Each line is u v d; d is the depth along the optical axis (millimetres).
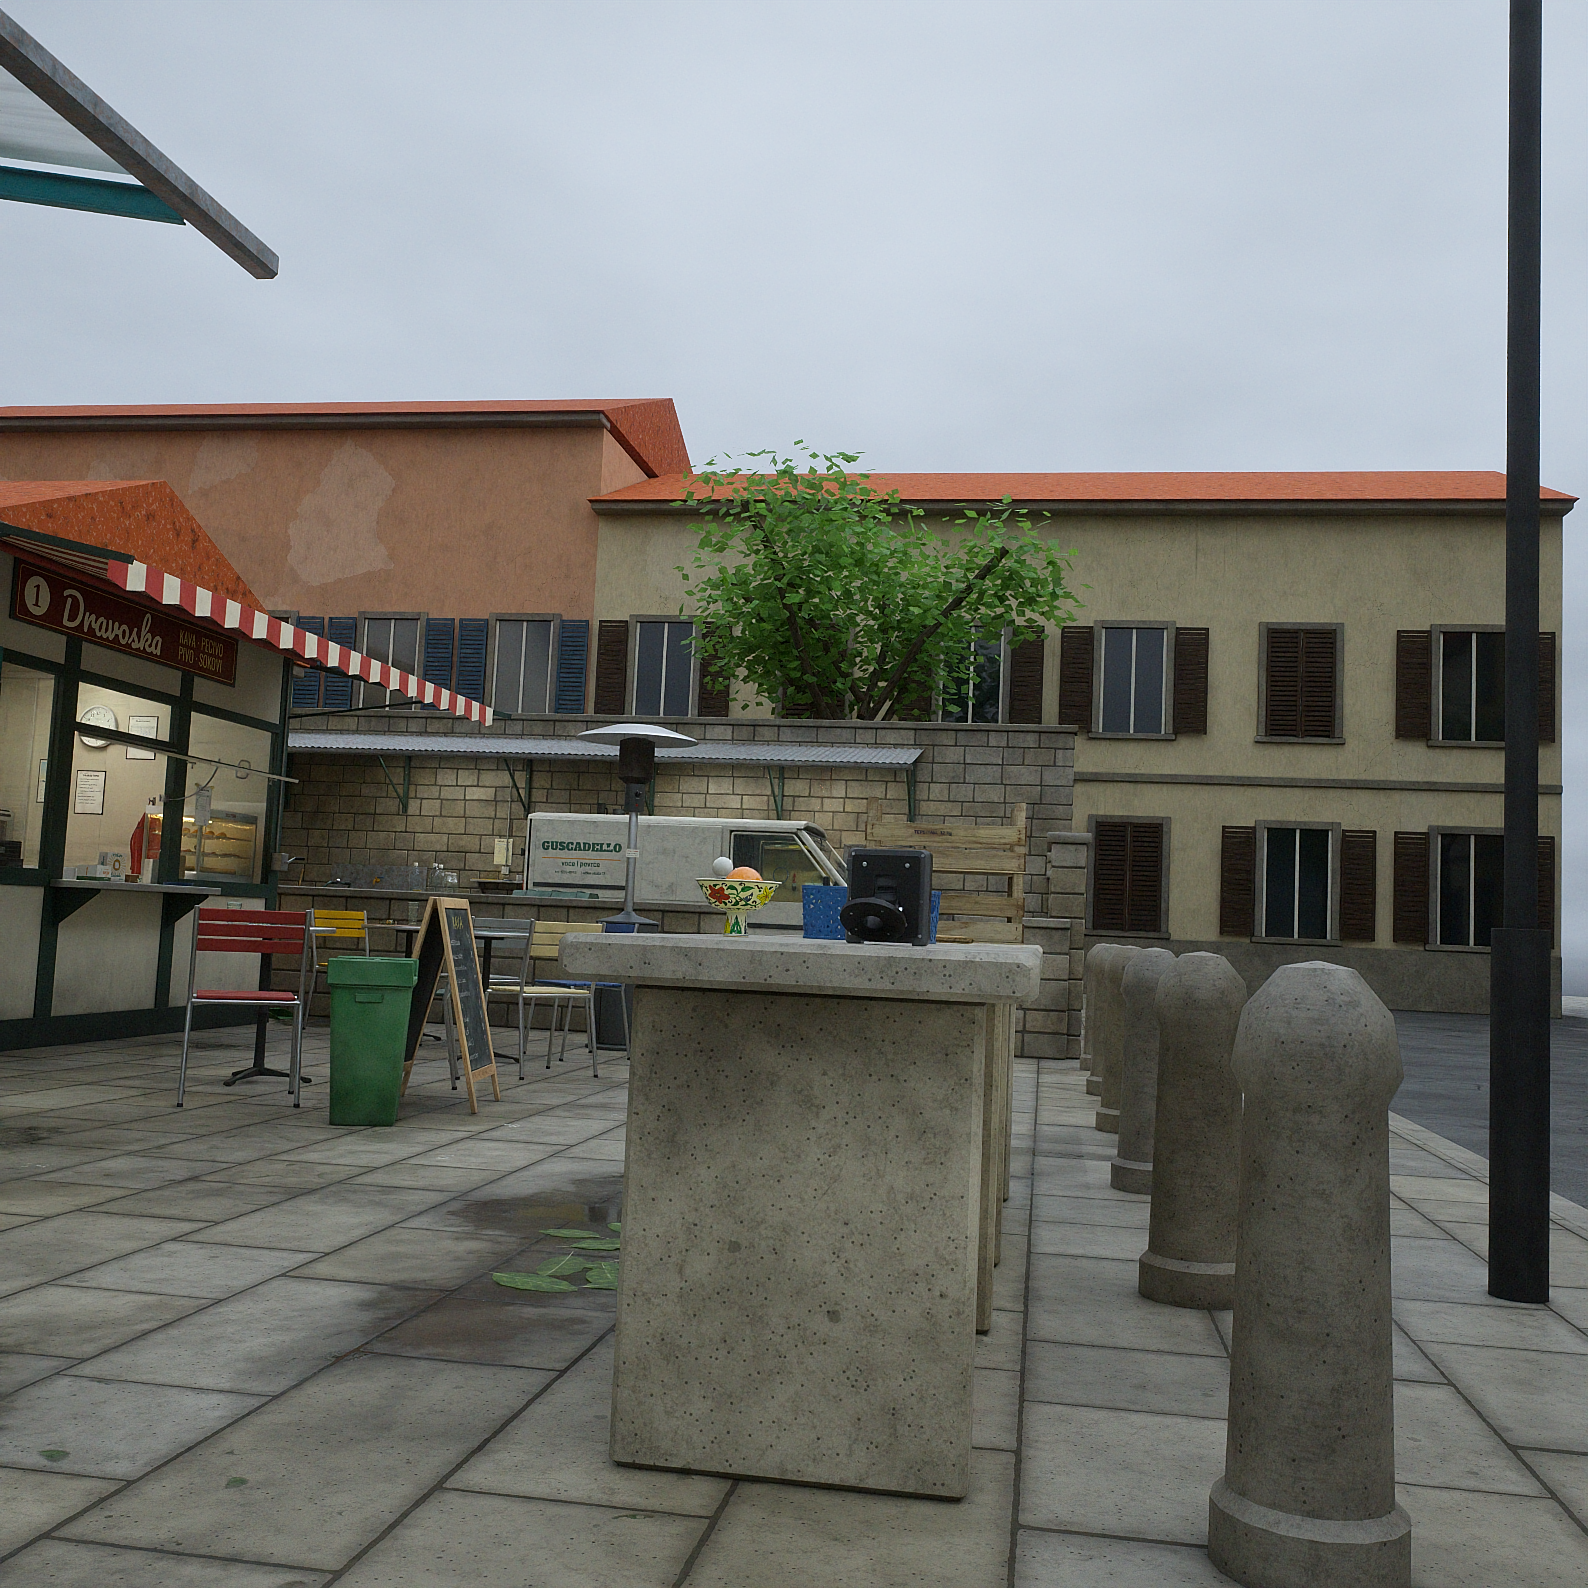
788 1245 2323
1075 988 10801
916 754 17566
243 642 10267
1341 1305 2014
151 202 5787
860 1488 2278
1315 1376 2007
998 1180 3891
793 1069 2346
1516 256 4015
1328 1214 2026
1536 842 3881
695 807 18557
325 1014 11521
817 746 18372
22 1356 2765
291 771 19422
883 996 2206
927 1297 2283
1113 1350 3142
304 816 19356
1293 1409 2011
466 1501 2179
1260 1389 2044
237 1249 3693
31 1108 5941
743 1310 2326
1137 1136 5159
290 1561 1954
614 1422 2345
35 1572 1889
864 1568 2013
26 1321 2991
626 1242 2364
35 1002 8262
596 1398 2674
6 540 7325
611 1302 3347
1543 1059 3803
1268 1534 1994
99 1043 8673
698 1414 2322
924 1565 2031
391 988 5902
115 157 5253
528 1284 3470
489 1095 7045
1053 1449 2516
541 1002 11257
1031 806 17898
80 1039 8650
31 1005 8240
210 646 9840
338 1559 1966
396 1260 3654
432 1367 2811
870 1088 2325
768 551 18680
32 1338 2879
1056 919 10687
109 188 5822
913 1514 2207
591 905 11230
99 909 8806
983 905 4788
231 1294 3268
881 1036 2329
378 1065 5887
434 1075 7793
